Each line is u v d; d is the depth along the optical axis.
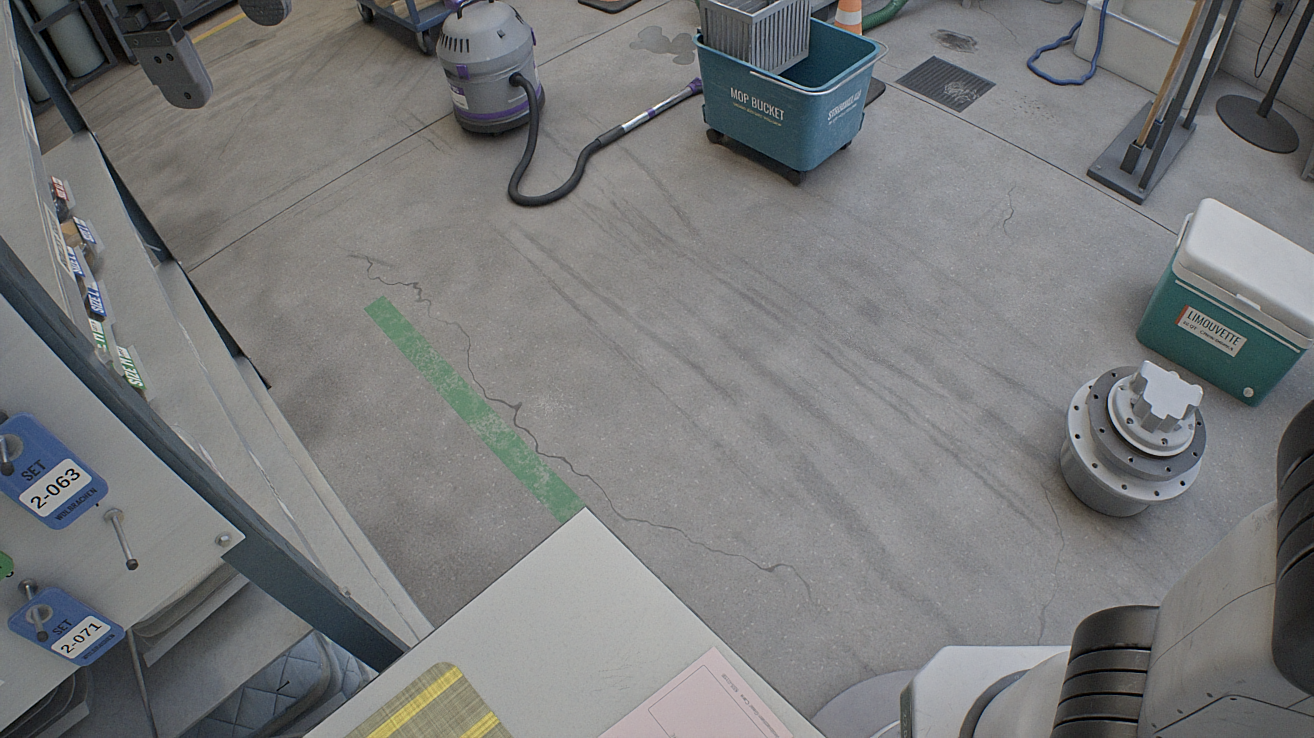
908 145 2.480
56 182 1.108
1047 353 1.895
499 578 0.695
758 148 2.375
